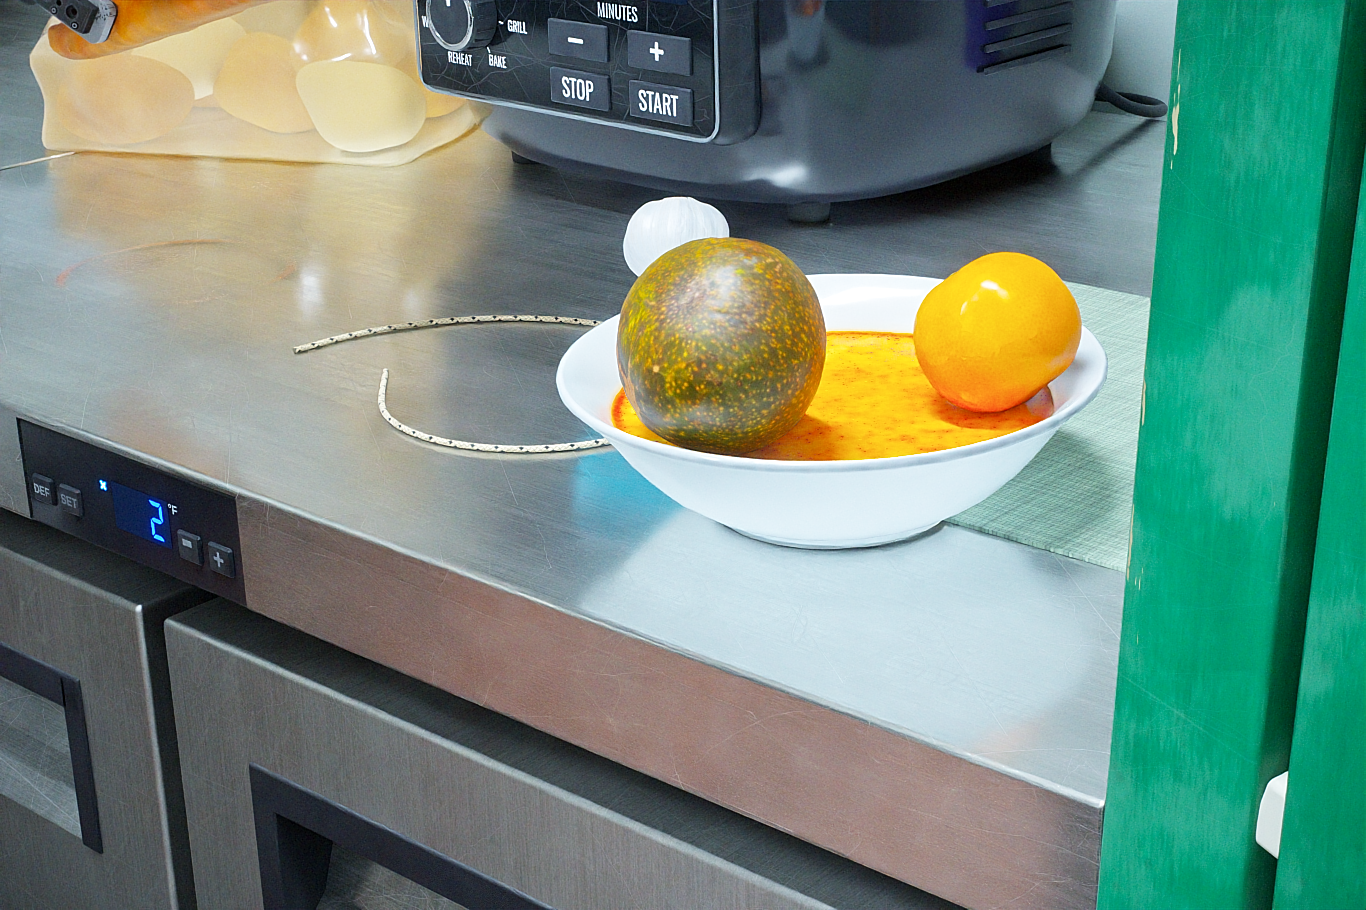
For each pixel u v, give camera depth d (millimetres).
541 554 793
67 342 1038
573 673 757
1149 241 1149
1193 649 538
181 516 894
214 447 903
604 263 1139
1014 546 788
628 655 735
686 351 716
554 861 801
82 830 1030
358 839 879
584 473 865
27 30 1817
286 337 1037
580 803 783
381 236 1199
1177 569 536
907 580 763
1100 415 905
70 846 1046
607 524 817
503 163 1347
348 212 1248
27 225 1239
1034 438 744
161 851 990
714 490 752
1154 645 547
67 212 1263
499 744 822
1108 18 1275
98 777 1009
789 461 721
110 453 916
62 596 983
